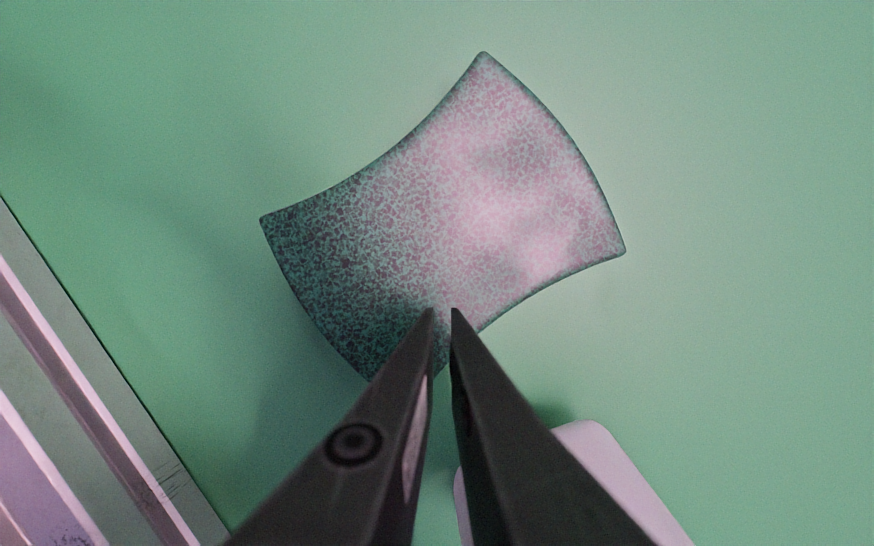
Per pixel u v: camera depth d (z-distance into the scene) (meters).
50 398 0.125
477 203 0.124
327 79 0.148
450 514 0.158
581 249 0.125
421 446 0.084
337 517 0.052
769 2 0.148
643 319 0.154
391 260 0.125
